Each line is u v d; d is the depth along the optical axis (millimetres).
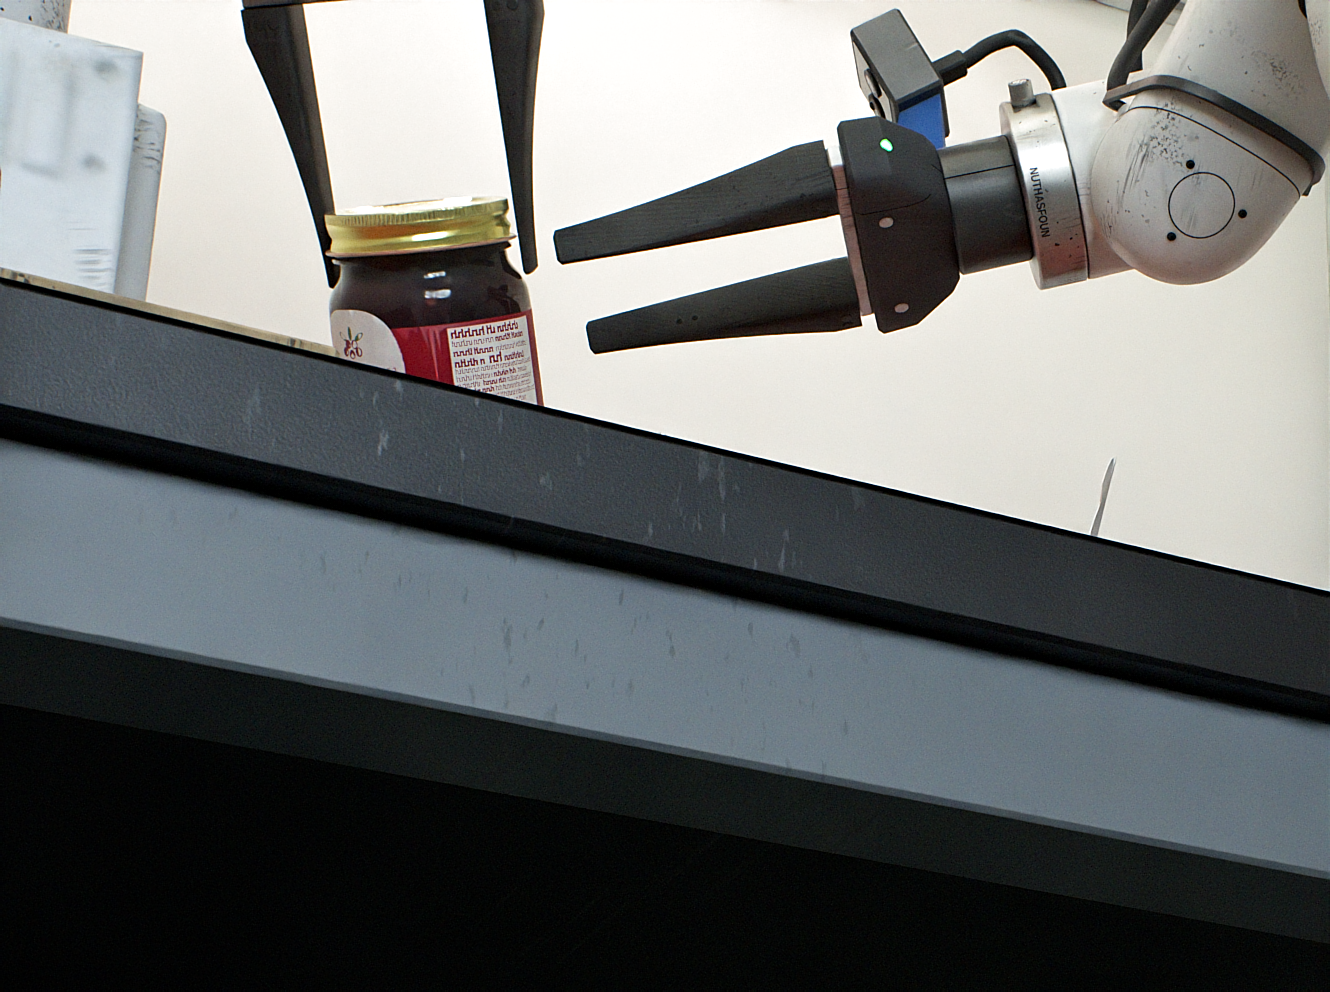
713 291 1357
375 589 737
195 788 897
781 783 774
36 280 728
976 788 791
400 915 991
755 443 1878
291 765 882
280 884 966
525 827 923
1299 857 829
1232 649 830
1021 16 2089
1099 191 1268
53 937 1009
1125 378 2022
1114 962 1028
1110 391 2012
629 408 1847
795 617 785
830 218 1961
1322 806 838
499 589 751
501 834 928
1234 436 2045
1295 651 840
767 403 1891
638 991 1056
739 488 779
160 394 719
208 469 725
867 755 781
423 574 743
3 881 964
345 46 1847
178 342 725
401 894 974
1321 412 2086
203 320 743
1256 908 853
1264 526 2030
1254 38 1229
